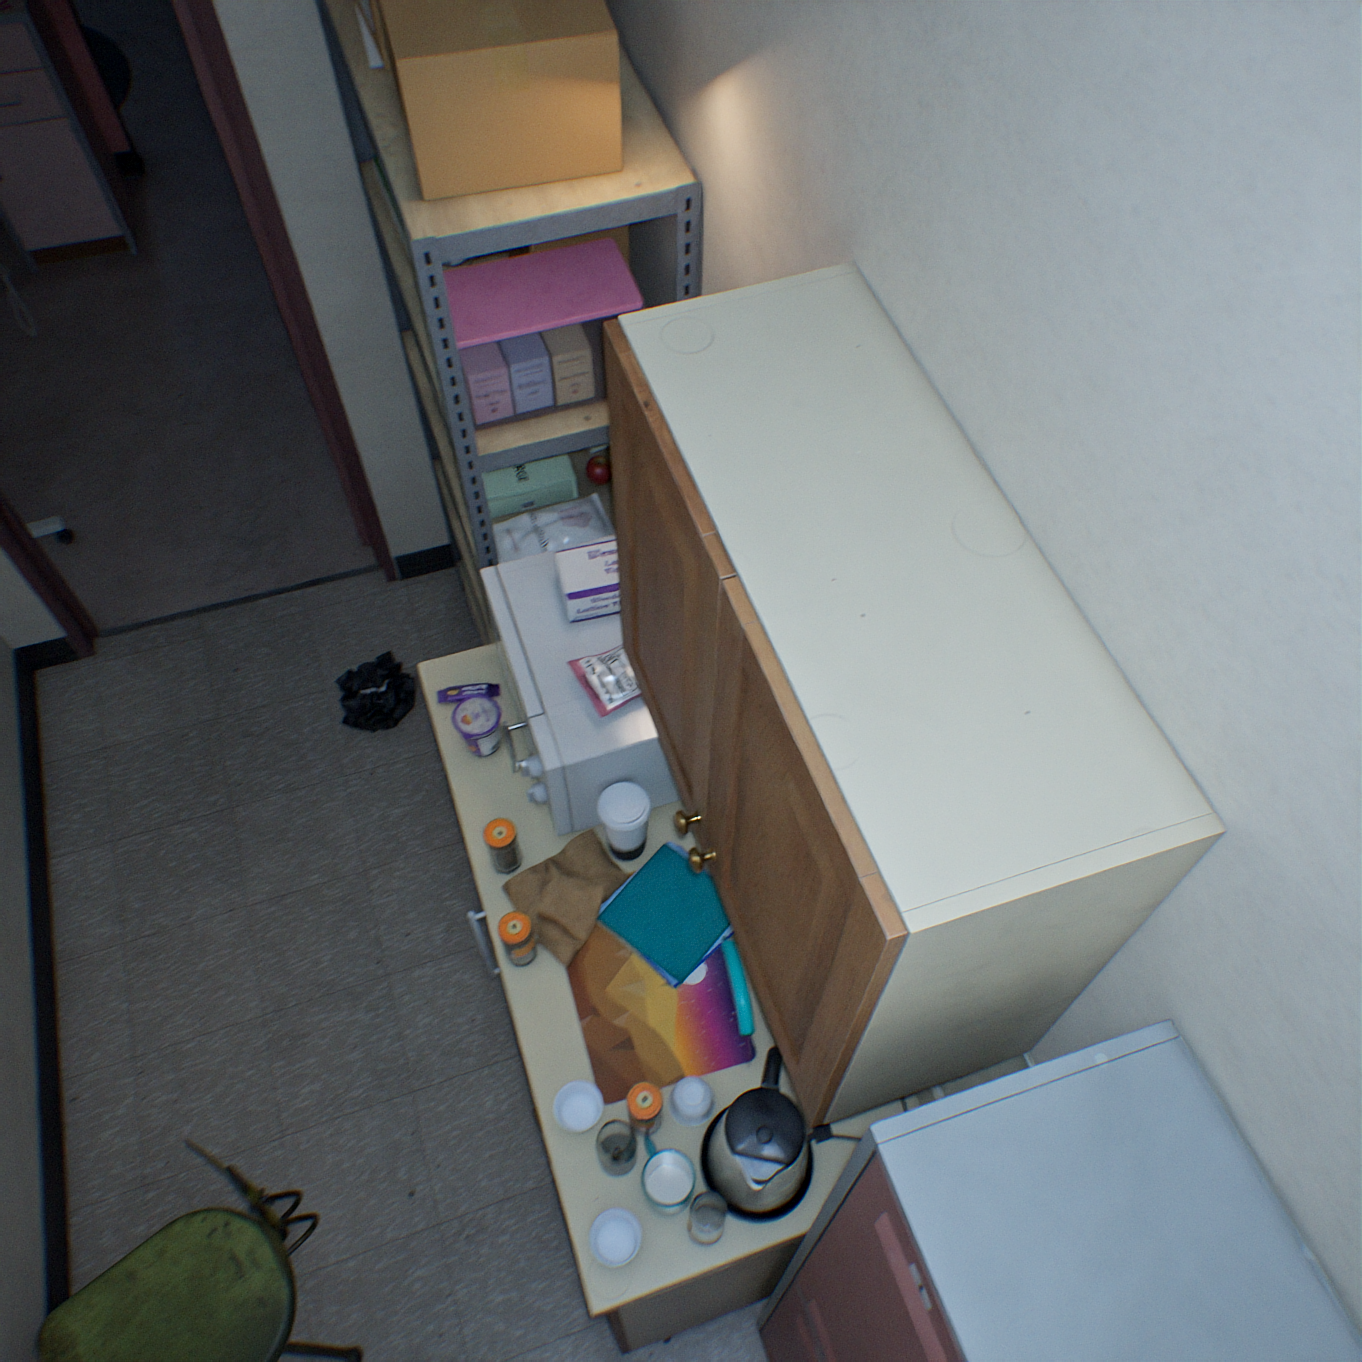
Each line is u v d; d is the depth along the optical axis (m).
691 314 1.309
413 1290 2.634
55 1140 2.779
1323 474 0.775
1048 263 0.999
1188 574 0.932
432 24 1.633
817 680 1.050
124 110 4.988
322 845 3.206
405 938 3.065
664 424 1.222
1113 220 0.906
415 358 2.833
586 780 2.058
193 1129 2.815
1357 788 0.824
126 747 3.368
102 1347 2.177
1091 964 1.212
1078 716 1.031
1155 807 0.983
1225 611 0.902
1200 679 0.954
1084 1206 1.045
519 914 2.006
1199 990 1.086
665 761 2.097
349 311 2.884
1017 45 0.965
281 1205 2.726
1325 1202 1.000
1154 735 1.021
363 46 1.964
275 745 3.374
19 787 3.168
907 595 1.101
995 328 1.105
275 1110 2.837
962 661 1.061
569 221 1.761
